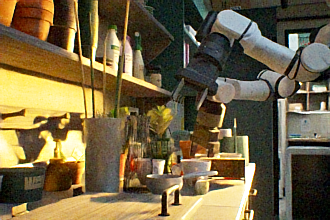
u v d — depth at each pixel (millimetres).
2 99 1050
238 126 3223
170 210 714
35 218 650
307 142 5935
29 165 1109
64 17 1040
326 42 1264
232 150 1747
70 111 1334
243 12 3251
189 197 852
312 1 5956
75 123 1365
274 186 3133
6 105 1002
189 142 1673
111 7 1502
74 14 1068
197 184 1001
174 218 649
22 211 689
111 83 1454
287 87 1370
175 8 2108
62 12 1036
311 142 5920
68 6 1047
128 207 742
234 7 3423
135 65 1716
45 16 922
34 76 1197
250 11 3237
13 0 811
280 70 1062
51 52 876
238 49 3249
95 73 1198
